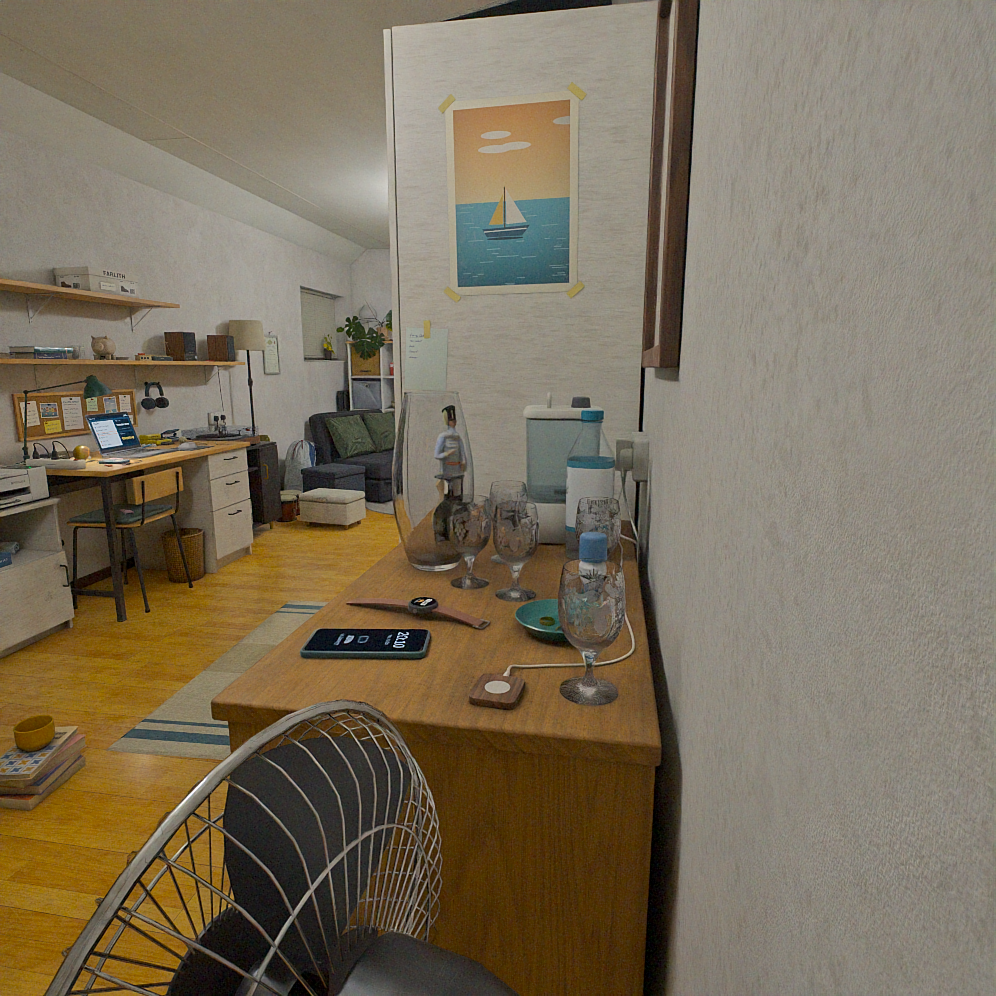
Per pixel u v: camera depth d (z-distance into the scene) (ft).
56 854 5.291
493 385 5.097
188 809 0.918
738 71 1.431
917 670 0.527
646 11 4.409
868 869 0.608
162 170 12.898
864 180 0.677
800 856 0.809
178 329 14.066
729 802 1.251
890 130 0.617
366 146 12.227
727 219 1.505
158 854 0.875
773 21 1.114
